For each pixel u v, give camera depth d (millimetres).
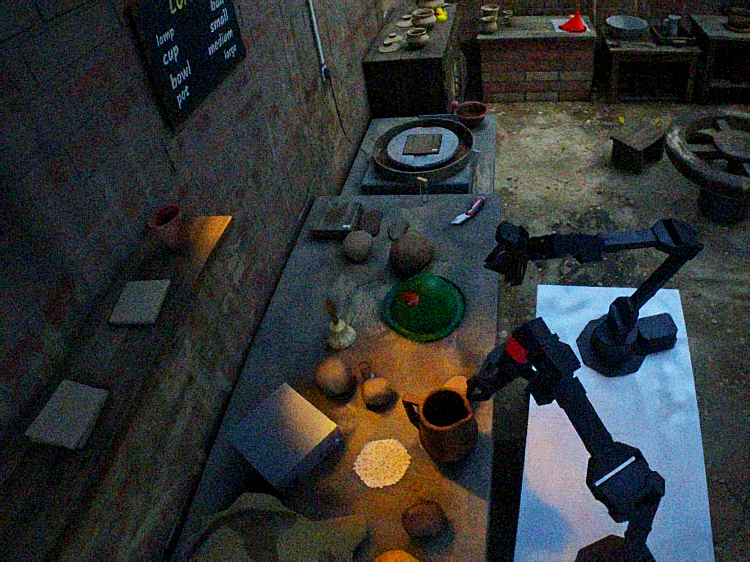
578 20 3649
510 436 1897
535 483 1132
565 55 3735
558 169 3266
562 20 3903
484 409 1179
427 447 1028
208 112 1225
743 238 2611
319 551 838
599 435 765
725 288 2355
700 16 3750
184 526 954
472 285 1502
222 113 1294
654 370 1344
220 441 1135
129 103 921
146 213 985
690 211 2832
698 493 1044
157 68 986
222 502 1005
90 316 799
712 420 1822
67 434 583
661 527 996
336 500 1014
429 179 1996
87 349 734
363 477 1054
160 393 980
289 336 1399
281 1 1621
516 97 3994
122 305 798
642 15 3939
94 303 813
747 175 2397
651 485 698
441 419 1127
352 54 2430
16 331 637
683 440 1163
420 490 1027
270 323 1441
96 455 580
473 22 4137
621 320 1328
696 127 2824
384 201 1857
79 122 784
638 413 1247
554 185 3138
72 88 760
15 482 549
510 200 3059
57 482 548
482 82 3943
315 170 1970
